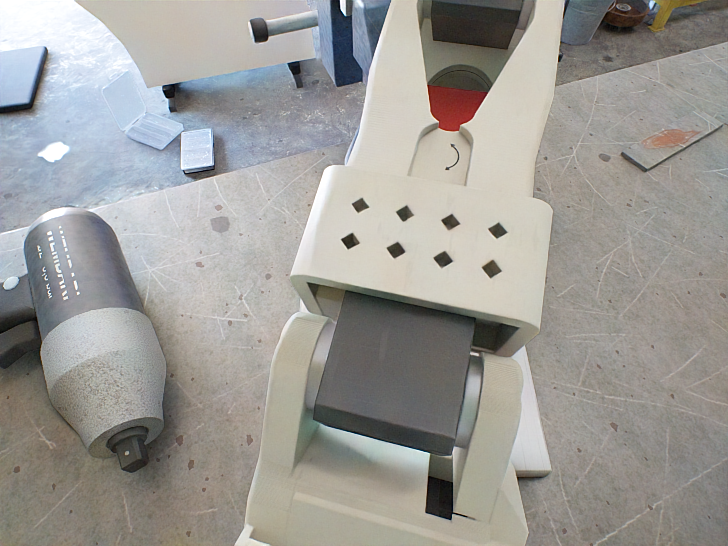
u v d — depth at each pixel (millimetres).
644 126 474
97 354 270
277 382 97
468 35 164
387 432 90
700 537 270
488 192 101
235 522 279
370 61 350
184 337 349
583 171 439
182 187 437
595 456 297
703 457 295
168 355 341
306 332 100
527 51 130
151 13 1773
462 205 101
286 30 477
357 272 96
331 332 101
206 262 388
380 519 96
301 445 105
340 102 1943
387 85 129
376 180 104
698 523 274
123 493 289
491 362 97
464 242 97
